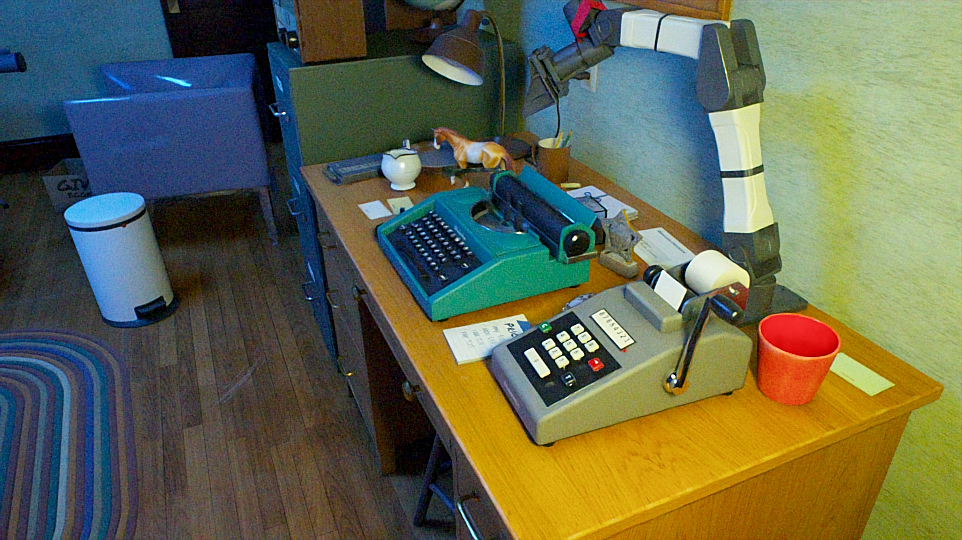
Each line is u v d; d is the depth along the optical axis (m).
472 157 1.546
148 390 2.168
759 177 1.052
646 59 1.470
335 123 1.839
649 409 0.899
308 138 1.827
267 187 2.900
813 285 1.181
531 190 1.250
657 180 1.531
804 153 1.137
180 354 2.336
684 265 0.963
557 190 1.236
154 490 1.802
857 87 1.019
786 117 1.155
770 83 1.171
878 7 0.961
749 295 1.097
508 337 1.079
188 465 1.880
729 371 0.919
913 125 0.952
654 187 1.547
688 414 0.923
